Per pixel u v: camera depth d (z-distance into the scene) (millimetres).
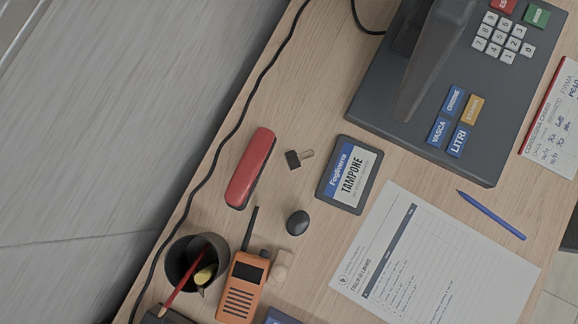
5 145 267
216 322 584
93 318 599
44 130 297
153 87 427
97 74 325
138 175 502
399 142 600
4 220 302
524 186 617
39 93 274
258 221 610
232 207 606
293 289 592
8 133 265
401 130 599
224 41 562
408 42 570
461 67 616
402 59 618
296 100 643
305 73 651
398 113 492
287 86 647
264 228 608
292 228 517
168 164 587
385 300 587
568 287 1296
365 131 633
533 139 625
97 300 578
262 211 612
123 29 329
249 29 643
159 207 643
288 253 582
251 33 663
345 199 599
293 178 621
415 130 598
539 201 613
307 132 634
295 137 632
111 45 324
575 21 664
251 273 558
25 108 268
